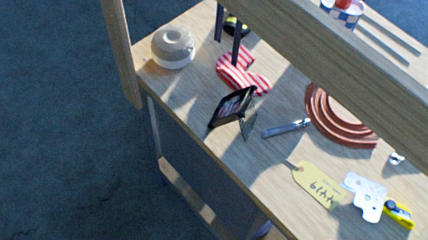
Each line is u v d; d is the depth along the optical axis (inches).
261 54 43.56
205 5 46.60
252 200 40.35
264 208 36.19
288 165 37.53
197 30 44.78
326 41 17.73
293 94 41.29
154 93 40.91
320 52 18.44
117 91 82.28
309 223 35.04
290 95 41.22
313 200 36.03
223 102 39.63
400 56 44.17
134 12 92.55
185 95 40.69
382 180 37.22
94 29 89.69
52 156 74.99
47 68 84.23
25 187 71.99
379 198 35.88
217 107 39.32
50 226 68.94
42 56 85.63
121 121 79.05
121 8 33.39
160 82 41.31
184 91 40.91
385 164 38.00
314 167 37.52
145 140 77.32
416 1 97.93
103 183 72.92
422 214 35.85
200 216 63.12
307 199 36.05
